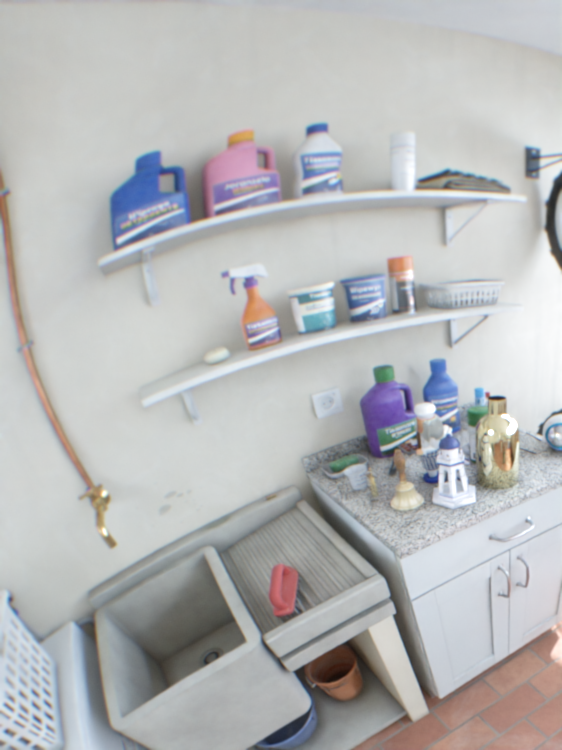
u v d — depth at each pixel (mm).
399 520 970
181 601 1034
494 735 1563
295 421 1013
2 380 359
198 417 810
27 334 336
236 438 931
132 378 631
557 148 677
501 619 1451
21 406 448
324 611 867
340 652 1518
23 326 306
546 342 1346
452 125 490
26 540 646
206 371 636
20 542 634
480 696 1670
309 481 1179
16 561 647
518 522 1142
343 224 655
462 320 1090
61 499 674
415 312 890
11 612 573
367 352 995
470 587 1205
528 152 662
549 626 1761
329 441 1129
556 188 781
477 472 1048
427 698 1659
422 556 987
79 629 850
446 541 1007
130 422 700
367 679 1606
